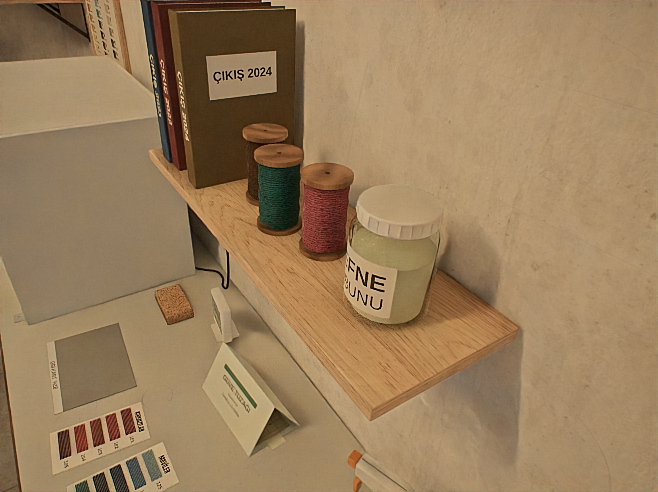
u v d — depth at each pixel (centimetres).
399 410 73.2
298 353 101.7
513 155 43.8
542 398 48.8
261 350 105.5
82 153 96.3
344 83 62.3
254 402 84.7
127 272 115.5
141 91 115.1
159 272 120.6
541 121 40.6
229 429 88.5
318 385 97.3
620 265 38.2
